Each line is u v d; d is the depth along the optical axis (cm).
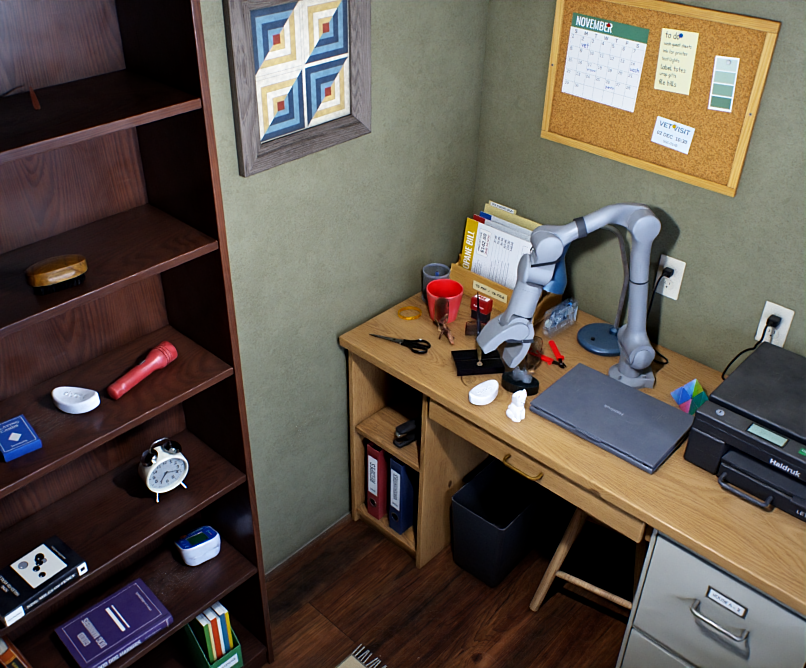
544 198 237.4
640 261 193.9
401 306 243.6
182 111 137.7
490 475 258.7
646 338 206.3
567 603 246.8
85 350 170.7
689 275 214.9
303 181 199.2
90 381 166.5
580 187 227.3
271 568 254.9
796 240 191.7
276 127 185.4
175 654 222.1
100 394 163.1
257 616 219.7
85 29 144.1
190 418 197.4
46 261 137.4
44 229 153.3
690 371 218.7
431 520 249.0
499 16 223.2
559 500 282.0
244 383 212.3
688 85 193.7
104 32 146.8
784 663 169.4
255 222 193.0
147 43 144.1
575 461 189.2
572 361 221.7
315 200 204.8
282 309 211.8
